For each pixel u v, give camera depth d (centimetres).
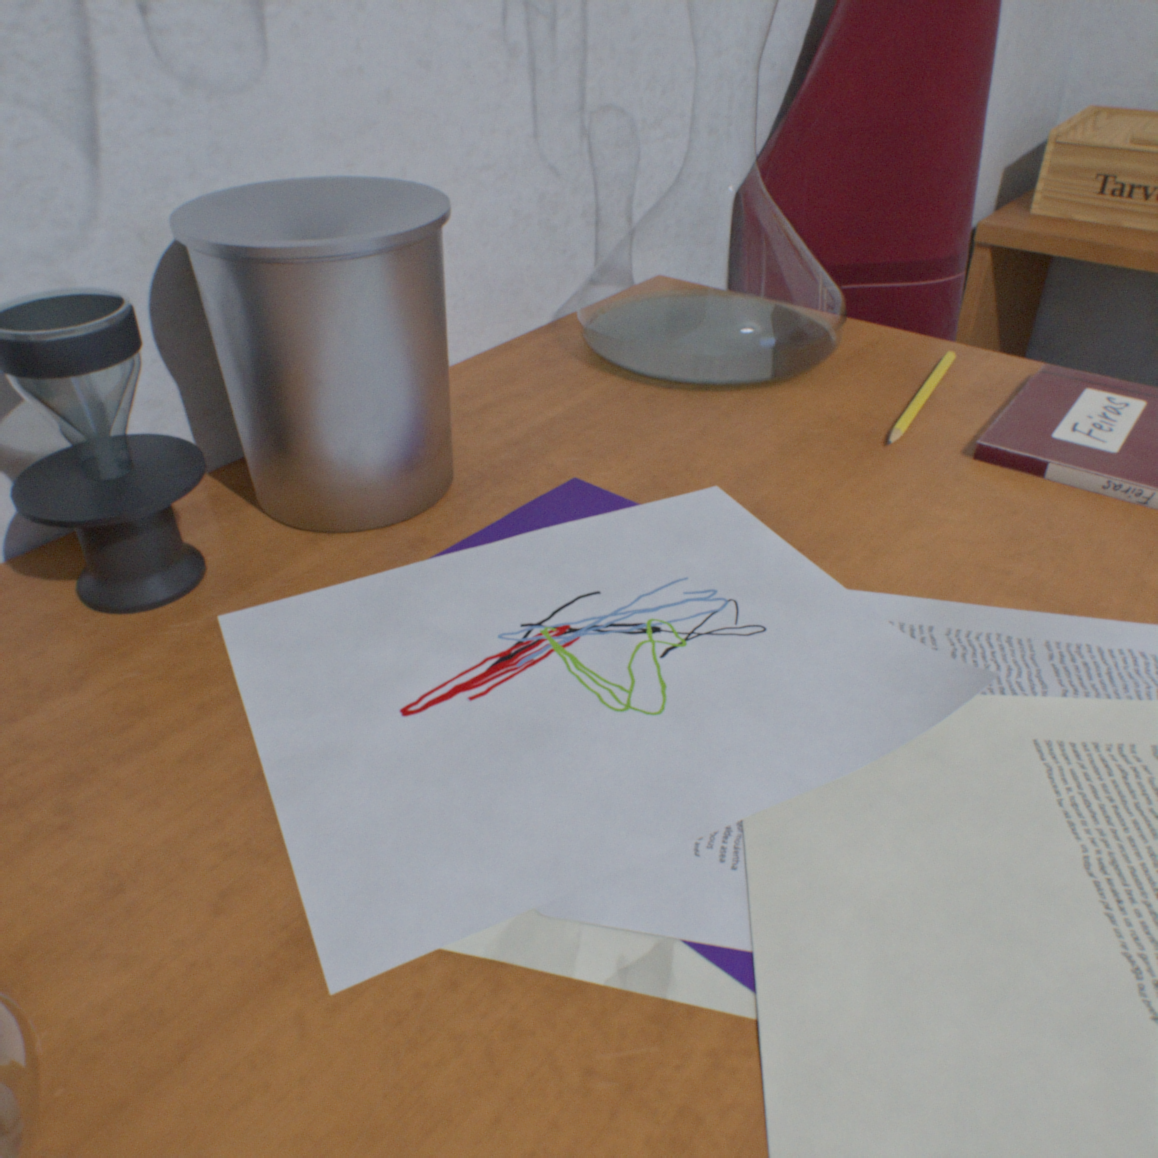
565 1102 27.2
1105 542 51.0
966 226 103.1
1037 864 33.7
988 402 65.4
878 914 32.0
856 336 75.4
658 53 77.8
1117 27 160.5
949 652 43.3
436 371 50.4
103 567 45.5
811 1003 29.5
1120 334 179.9
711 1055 28.3
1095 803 35.9
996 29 94.1
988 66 95.4
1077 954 30.8
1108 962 30.6
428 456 52.1
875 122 96.9
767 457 59.0
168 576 46.8
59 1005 29.7
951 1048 28.4
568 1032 28.9
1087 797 36.2
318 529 51.7
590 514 53.3
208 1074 27.9
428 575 48.3
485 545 50.7
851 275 105.0
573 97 71.8
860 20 92.2
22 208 45.1
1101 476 54.6
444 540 51.3
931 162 98.0
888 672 41.9
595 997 29.9
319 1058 28.3
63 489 43.6
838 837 34.6
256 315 44.8
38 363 39.0
